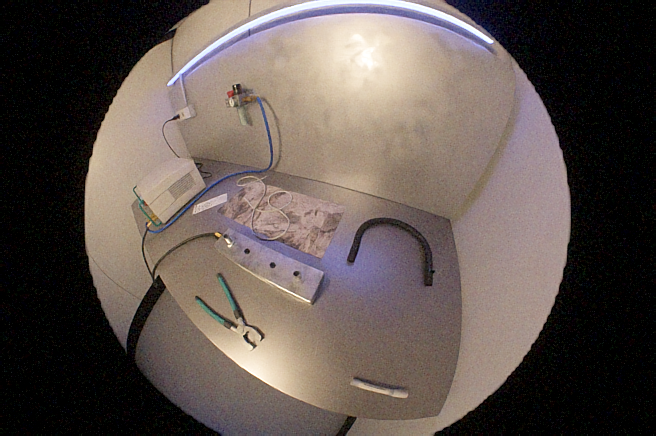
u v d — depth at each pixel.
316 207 0.561
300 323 0.295
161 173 0.471
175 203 0.506
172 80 0.445
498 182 0.298
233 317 0.287
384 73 0.301
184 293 0.301
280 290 0.344
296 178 0.703
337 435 0.307
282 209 0.551
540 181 0.122
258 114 0.540
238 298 0.322
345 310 0.319
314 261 0.411
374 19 0.185
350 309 0.320
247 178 0.710
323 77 0.367
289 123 0.528
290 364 0.228
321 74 0.361
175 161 0.552
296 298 0.330
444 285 0.345
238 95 0.433
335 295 0.345
